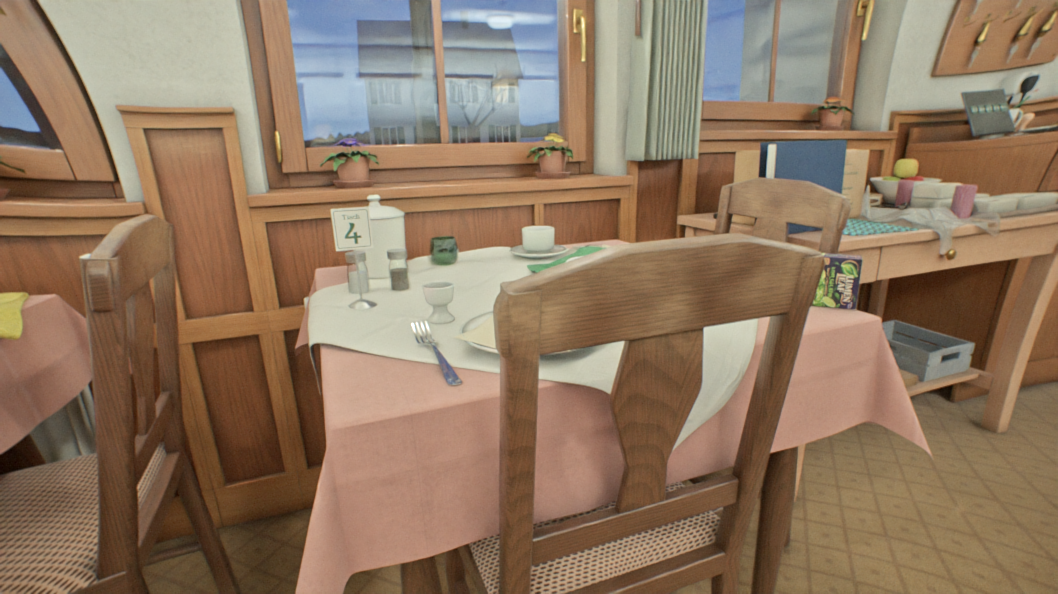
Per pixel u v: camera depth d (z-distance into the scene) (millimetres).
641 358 573
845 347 816
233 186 1294
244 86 1265
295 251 1402
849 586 1254
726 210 1433
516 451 543
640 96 1556
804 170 1366
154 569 1365
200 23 1202
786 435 805
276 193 1322
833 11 2211
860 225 1512
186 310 1340
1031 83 2219
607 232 1740
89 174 1293
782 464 941
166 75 1204
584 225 1701
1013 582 1306
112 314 684
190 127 1227
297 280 1423
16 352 954
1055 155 1788
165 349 1014
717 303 566
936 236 1453
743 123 2003
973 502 1545
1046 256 1723
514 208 1598
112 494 742
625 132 1676
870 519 1473
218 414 1435
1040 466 1730
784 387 661
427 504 602
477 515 632
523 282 478
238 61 1246
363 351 737
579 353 709
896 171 1975
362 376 665
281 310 1413
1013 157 1856
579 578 725
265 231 1349
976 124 1976
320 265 1435
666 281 528
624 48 1601
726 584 793
